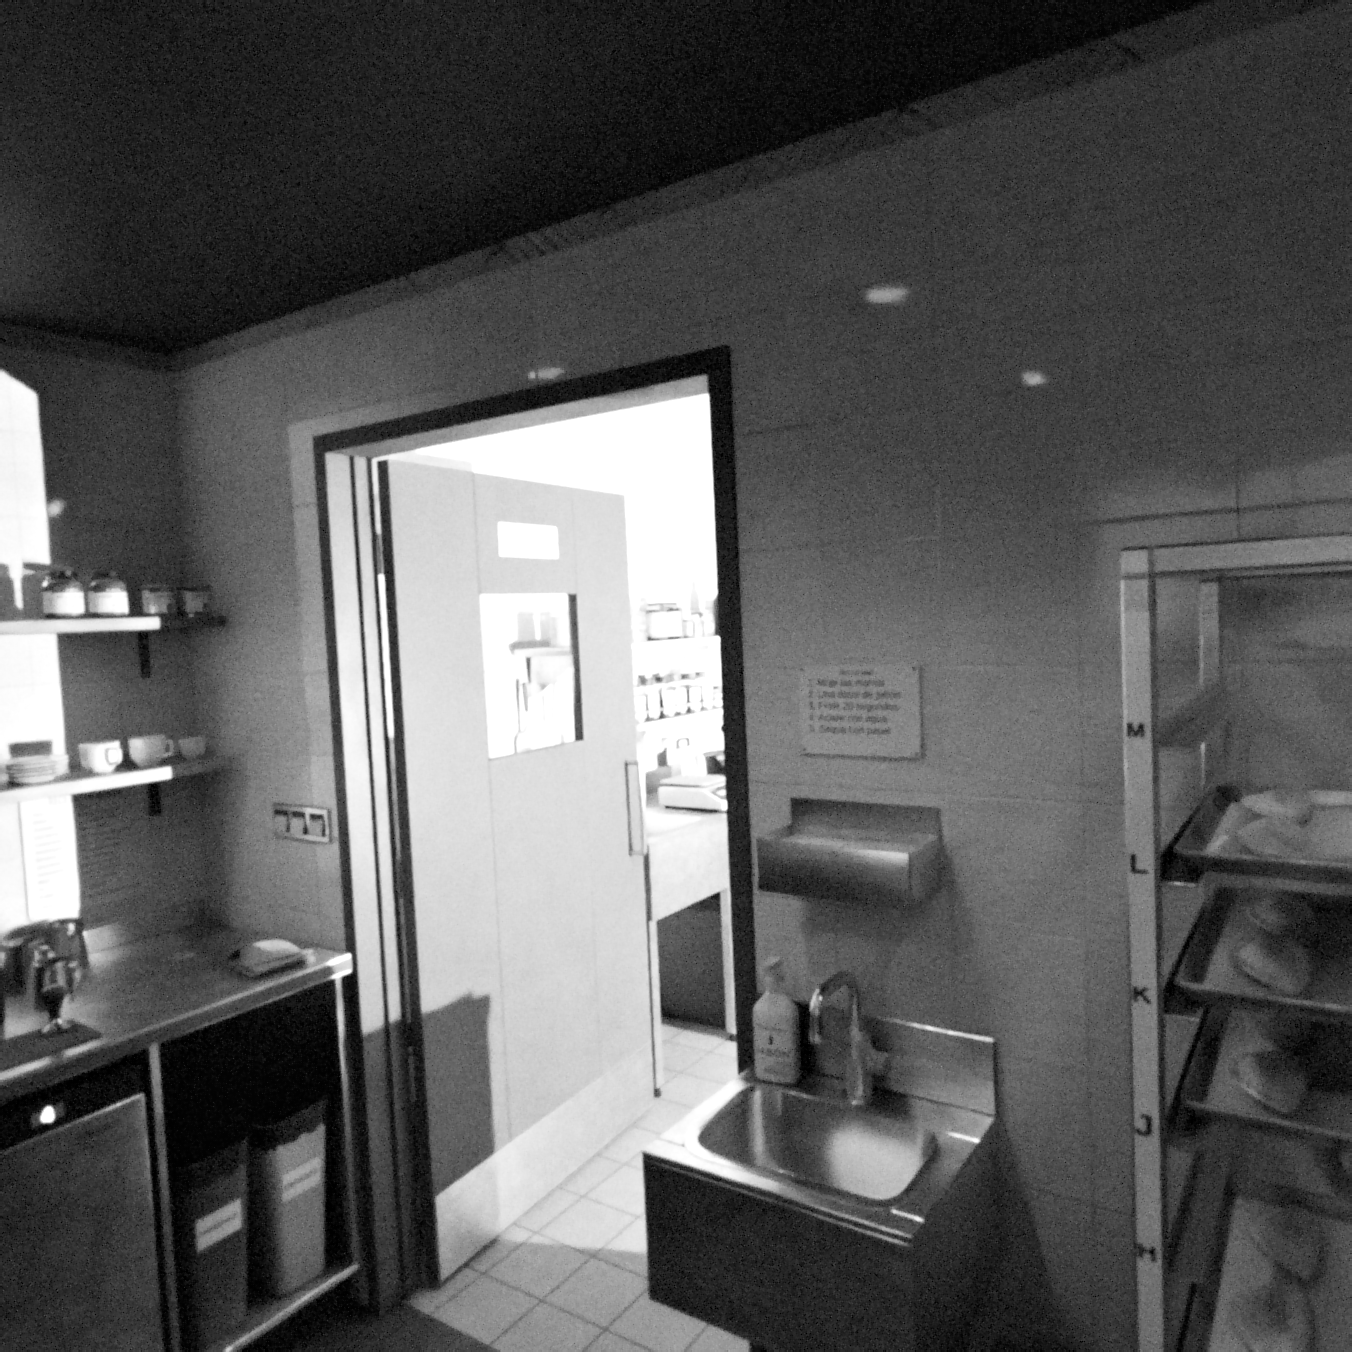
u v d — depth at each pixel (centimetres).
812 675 167.9
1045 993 150.8
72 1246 192.2
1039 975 151.1
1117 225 137.9
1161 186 134.6
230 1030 267.8
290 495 244.1
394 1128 249.1
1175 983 89.4
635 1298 248.7
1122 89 136.3
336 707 238.8
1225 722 134.8
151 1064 204.3
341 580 238.0
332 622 237.4
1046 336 144.1
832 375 162.9
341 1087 242.4
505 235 197.1
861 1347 131.3
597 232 187.1
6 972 222.1
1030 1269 155.1
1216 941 103.6
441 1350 233.8
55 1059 187.3
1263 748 132.5
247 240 193.8
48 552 243.8
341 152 160.0
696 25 130.0
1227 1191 117.7
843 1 126.3
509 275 200.0
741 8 126.8
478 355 206.2
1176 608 137.2
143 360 263.0
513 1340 236.0
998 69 144.1
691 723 474.1
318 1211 240.3
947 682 155.8
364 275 215.7
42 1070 184.3
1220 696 125.6
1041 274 143.9
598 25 129.0
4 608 235.9
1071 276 141.6
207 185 169.5
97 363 253.5
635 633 402.1
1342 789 127.9
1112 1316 148.6
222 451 258.6
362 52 132.7
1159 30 133.4
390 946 249.3
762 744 175.1
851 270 159.8
